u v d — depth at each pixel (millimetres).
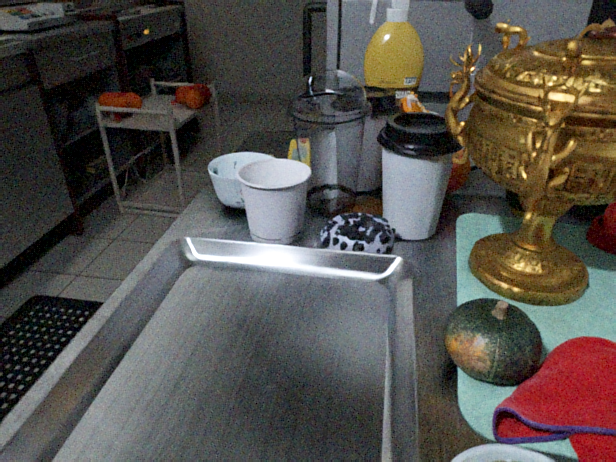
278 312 437
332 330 416
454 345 360
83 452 313
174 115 2348
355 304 447
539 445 320
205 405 346
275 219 523
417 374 346
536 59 368
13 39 1907
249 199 520
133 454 312
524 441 320
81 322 1747
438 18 883
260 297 456
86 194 2380
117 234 2317
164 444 318
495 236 531
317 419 336
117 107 2199
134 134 2752
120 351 390
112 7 2807
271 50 4128
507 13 860
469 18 875
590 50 358
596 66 347
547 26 860
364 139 622
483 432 328
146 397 352
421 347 403
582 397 334
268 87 4298
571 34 860
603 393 335
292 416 338
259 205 516
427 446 322
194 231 573
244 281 478
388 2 884
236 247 505
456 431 332
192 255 510
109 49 2434
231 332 413
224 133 3639
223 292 462
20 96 1842
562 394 337
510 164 381
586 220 598
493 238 528
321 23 3948
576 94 316
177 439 322
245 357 388
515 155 373
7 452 293
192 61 4294
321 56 4083
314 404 347
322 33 3987
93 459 309
